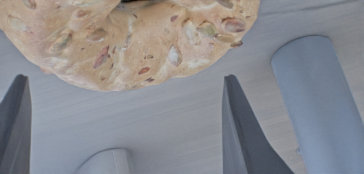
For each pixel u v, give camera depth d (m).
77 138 0.331
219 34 0.224
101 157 0.348
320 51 0.290
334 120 0.273
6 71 0.266
